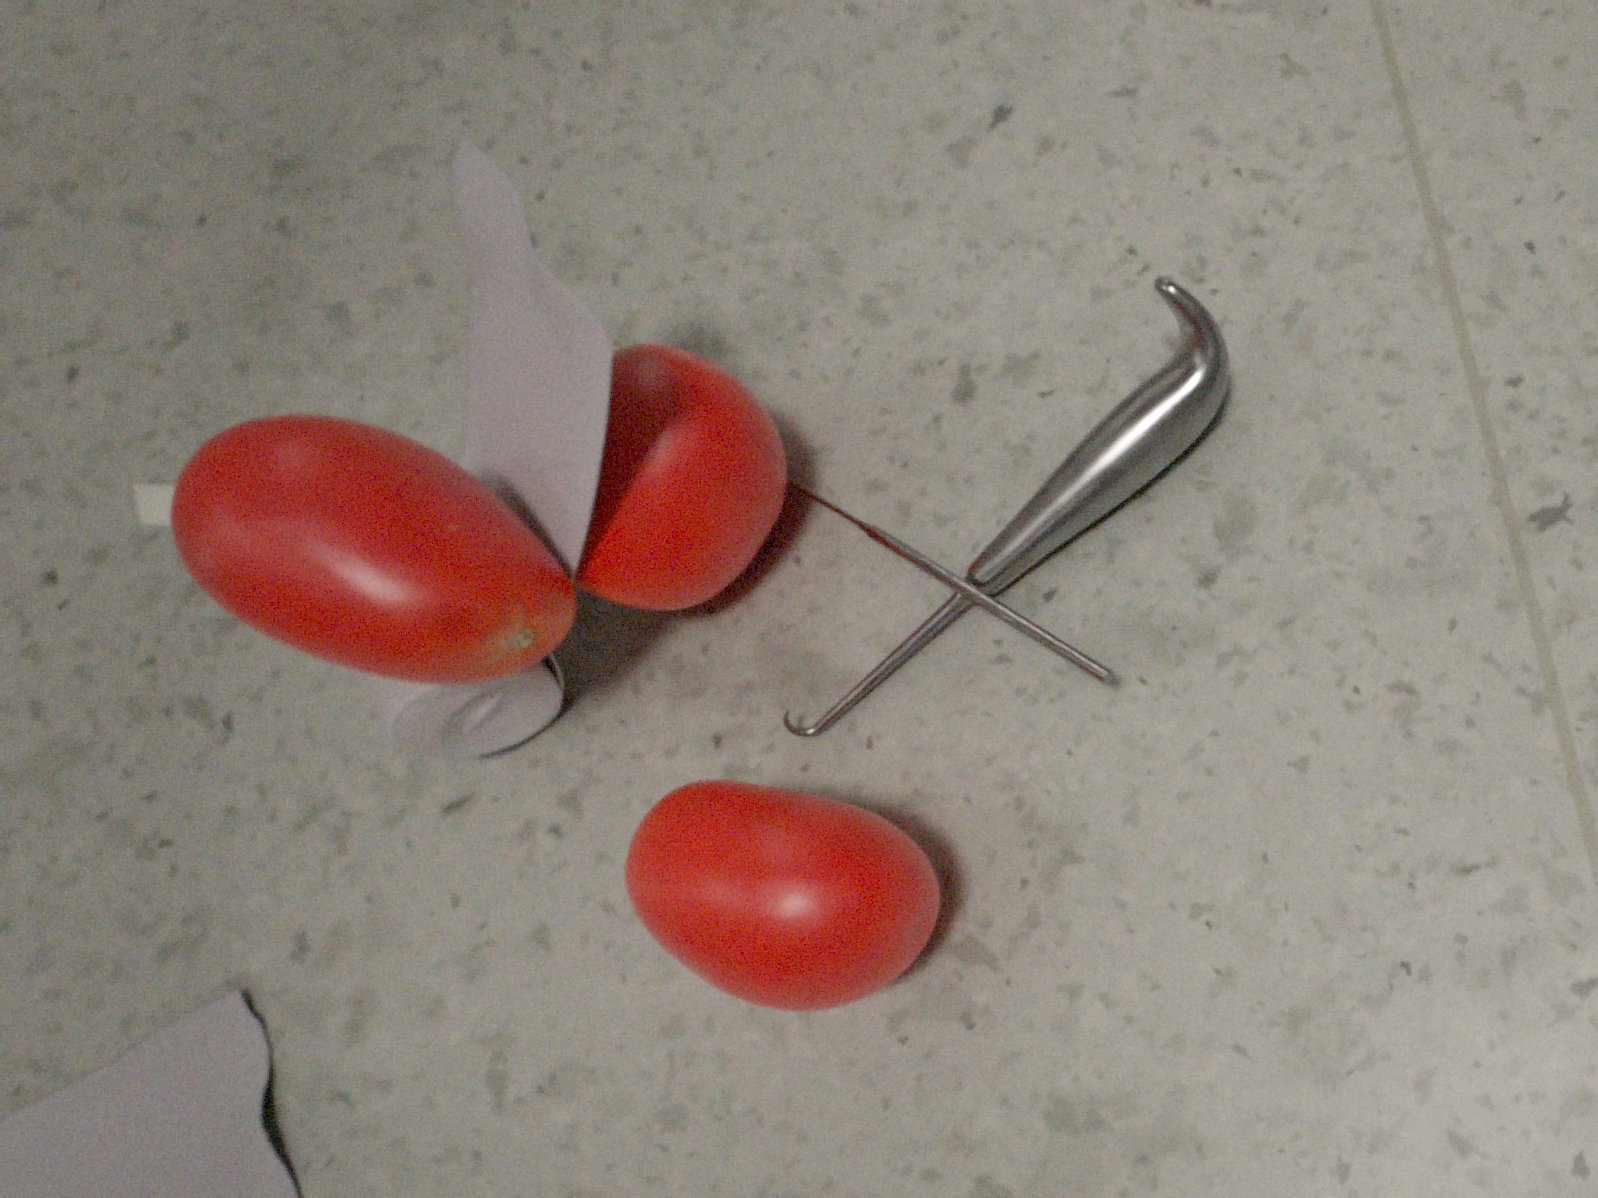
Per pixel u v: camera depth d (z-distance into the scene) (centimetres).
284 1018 27.7
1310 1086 26.2
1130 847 27.7
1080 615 29.2
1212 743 28.3
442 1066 27.2
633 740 29.0
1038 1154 26.1
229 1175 26.7
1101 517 29.9
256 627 22.3
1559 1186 25.4
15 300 33.0
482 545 23.4
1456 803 27.6
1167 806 27.9
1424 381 30.4
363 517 22.0
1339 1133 25.9
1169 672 28.8
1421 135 32.3
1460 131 32.3
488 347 25.5
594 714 29.2
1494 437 29.9
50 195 33.9
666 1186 26.3
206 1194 26.7
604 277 32.4
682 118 33.6
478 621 23.1
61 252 33.4
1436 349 30.6
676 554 26.4
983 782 28.3
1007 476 30.3
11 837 29.1
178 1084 27.3
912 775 28.4
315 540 21.6
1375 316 30.9
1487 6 33.3
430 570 22.5
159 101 34.5
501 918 28.0
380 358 32.1
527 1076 27.1
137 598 30.6
